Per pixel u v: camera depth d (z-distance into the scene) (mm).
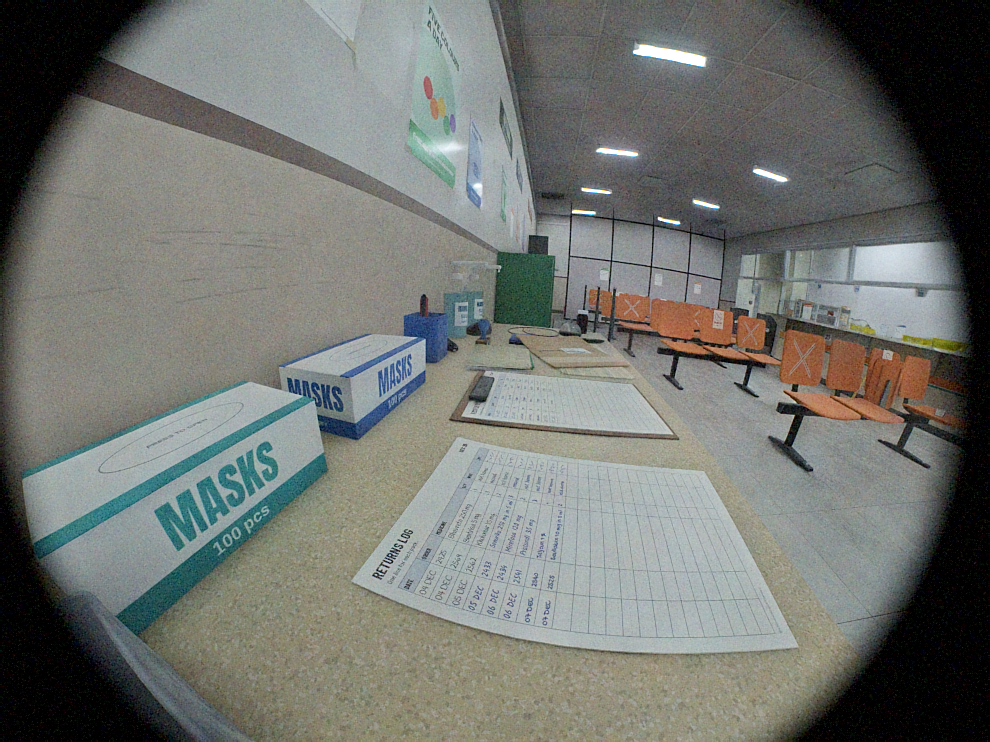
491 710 85
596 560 178
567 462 305
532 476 282
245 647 91
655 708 75
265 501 184
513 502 244
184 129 161
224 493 148
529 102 2532
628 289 6979
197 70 145
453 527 213
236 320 292
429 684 96
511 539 202
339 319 509
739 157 2499
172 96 136
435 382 533
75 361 115
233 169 235
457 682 99
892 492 798
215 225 235
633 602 139
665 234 6359
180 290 210
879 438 1372
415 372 481
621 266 6866
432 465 295
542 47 1611
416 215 755
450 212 1019
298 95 281
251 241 292
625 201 5785
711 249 6130
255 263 306
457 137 952
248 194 267
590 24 1267
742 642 93
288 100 269
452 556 184
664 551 176
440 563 177
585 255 7001
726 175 3111
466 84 935
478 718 81
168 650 71
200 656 76
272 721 62
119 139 111
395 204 635
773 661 77
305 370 317
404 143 608
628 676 95
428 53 584
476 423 389
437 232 926
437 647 118
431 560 179
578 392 501
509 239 2693
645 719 72
